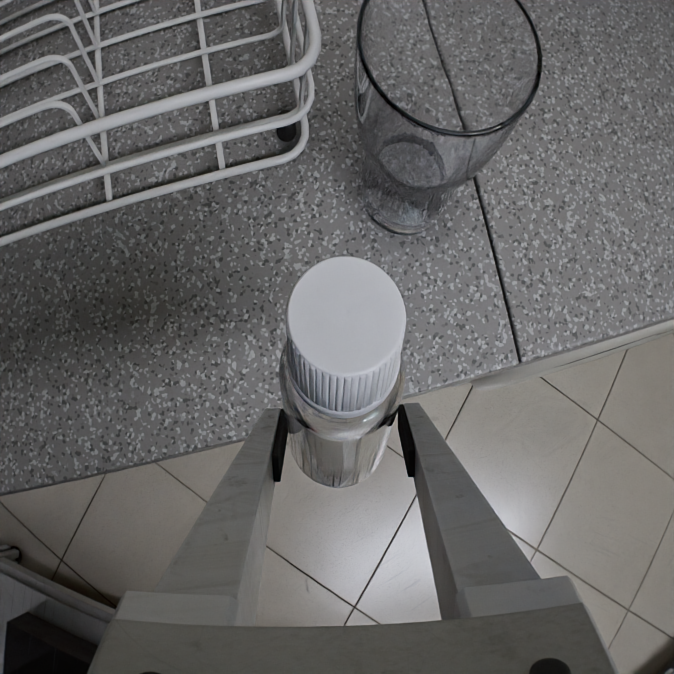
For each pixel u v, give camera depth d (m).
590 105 0.424
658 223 0.412
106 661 0.077
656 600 1.245
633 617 1.238
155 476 1.260
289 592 1.233
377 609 1.233
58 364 0.384
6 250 0.394
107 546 1.233
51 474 0.373
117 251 0.396
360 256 0.400
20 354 0.384
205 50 0.394
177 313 0.391
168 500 1.253
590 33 0.434
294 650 0.081
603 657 0.073
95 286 0.392
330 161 0.409
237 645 0.082
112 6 0.399
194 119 0.411
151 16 0.424
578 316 0.399
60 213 0.399
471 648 0.079
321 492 1.266
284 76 0.284
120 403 0.381
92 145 0.354
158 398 0.383
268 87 0.417
